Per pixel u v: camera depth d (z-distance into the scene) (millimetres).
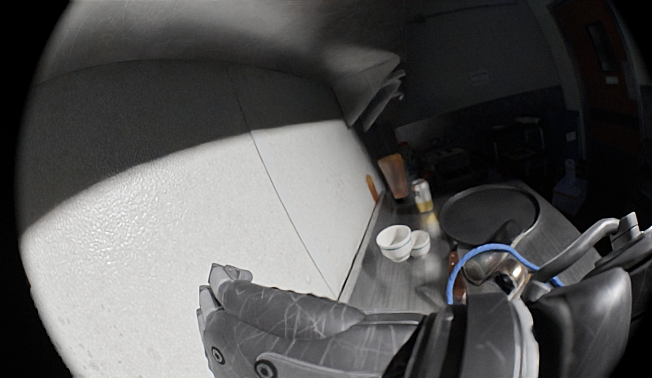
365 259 434
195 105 179
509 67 1363
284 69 359
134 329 58
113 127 82
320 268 325
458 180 783
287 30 222
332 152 507
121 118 90
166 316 94
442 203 687
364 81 602
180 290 119
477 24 1299
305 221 331
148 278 95
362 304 360
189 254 142
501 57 1359
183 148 161
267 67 316
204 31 135
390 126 2123
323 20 228
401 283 419
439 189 896
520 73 1325
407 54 1779
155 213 120
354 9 217
